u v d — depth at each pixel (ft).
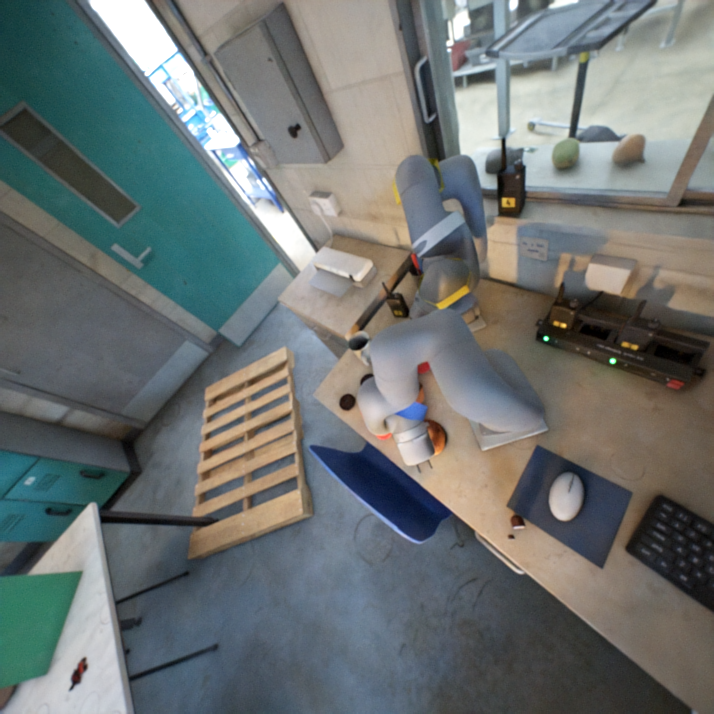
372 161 3.117
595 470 2.148
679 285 2.173
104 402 7.717
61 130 4.878
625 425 2.207
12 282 5.799
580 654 3.283
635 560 1.850
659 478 1.991
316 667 4.193
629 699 3.009
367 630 4.166
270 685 4.308
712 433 1.995
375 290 3.875
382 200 3.526
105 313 7.005
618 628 1.744
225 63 2.869
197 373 9.014
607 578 1.861
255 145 4.075
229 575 5.396
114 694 2.761
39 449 6.178
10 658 2.978
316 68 2.635
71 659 3.131
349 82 2.541
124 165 5.555
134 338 7.623
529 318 2.943
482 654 3.590
